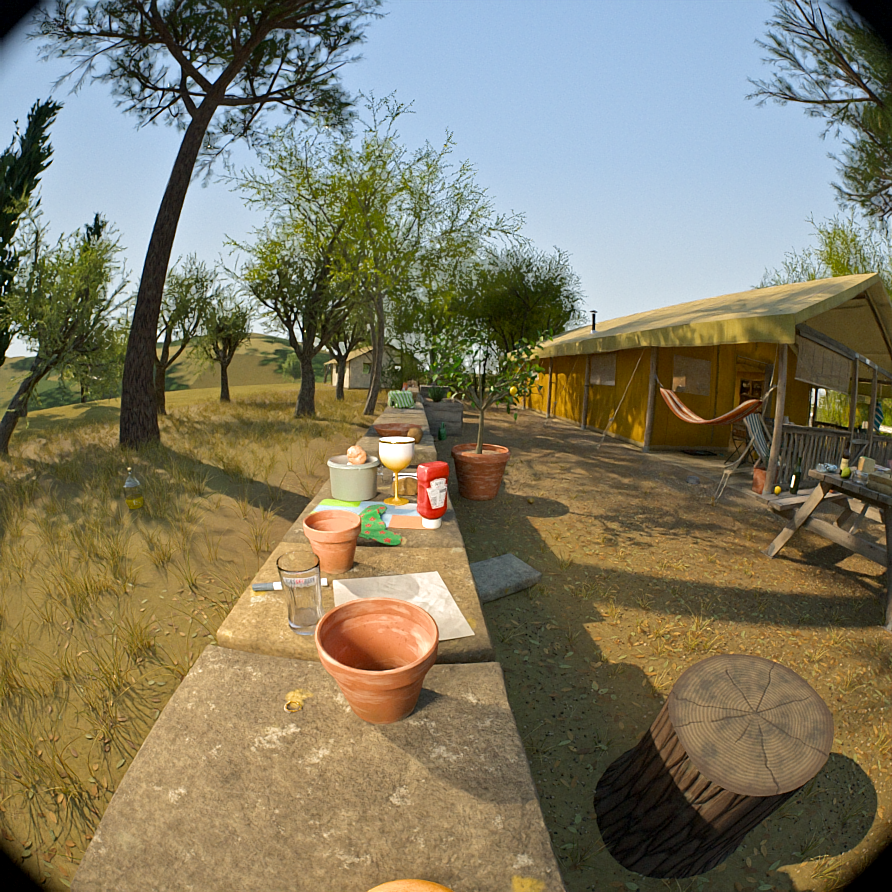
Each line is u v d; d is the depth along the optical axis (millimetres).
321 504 1044
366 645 405
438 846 182
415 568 718
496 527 2687
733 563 1896
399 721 341
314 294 7969
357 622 401
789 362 6013
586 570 2023
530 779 257
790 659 929
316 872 138
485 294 16148
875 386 3092
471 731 329
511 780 258
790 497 1903
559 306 16047
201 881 88
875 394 3111
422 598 610
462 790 248
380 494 1173
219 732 271
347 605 397
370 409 9755
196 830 140
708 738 431
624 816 489
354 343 14762
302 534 837
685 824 331
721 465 4903
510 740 313
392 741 310
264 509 2778
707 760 379
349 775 257
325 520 734
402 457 1041
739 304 4638
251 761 246
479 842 186
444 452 5324
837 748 386
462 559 764
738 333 3232
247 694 342
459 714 356
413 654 394
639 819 440
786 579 1559
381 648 411
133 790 148
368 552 776
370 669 405
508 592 1781
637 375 6352
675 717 514
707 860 273
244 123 6987
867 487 1059
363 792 238
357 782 249
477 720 346
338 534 639
